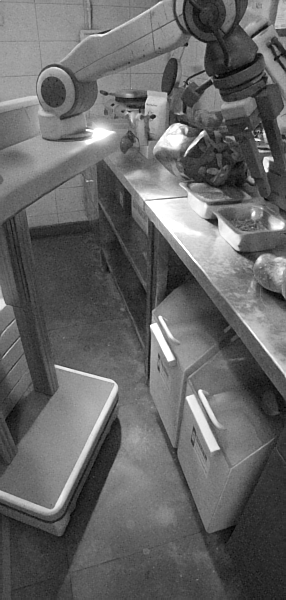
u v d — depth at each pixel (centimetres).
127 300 186.6
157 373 134.1
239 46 38.5
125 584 101.2
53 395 133.1
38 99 73.5
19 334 117.4
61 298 220.8
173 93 180.9
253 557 81.2
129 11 213.9
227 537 112.6
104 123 173.5
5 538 110.4
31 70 217.8
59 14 204.5
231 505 95.1
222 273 76.8
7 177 54.3
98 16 210.9
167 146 104.8
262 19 52.9
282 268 69.8
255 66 39.9
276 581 71.5
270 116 43.8
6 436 105.3
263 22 53.1
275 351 57.7
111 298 221.8
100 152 77.8
